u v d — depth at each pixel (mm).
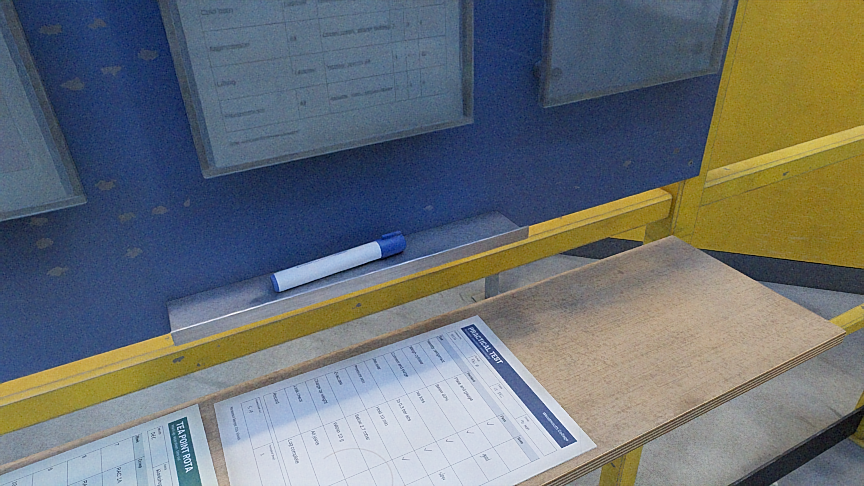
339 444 510
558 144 620
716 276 715
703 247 2443
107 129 416
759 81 2064
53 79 388
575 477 488
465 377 577
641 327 636
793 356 588
